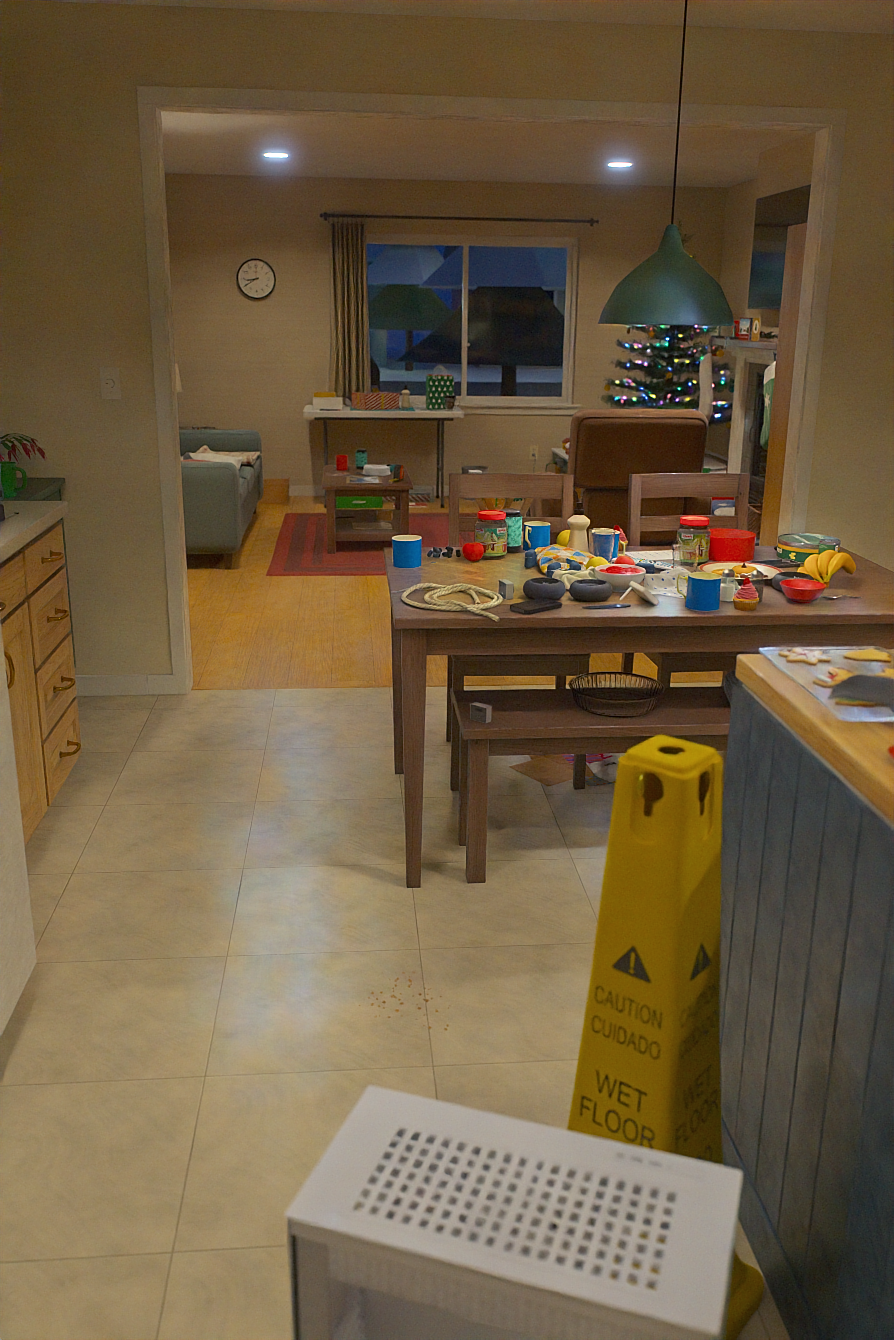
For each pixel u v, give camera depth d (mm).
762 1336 1756
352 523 7602
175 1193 2022
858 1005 1505
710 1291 1113
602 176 8622
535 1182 1320
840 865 1554
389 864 3235
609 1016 1612
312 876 3160
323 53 4019
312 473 9589
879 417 4578
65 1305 1792
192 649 5245
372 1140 1308
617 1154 1293
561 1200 1315
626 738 3067
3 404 4258
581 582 3108
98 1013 2534
